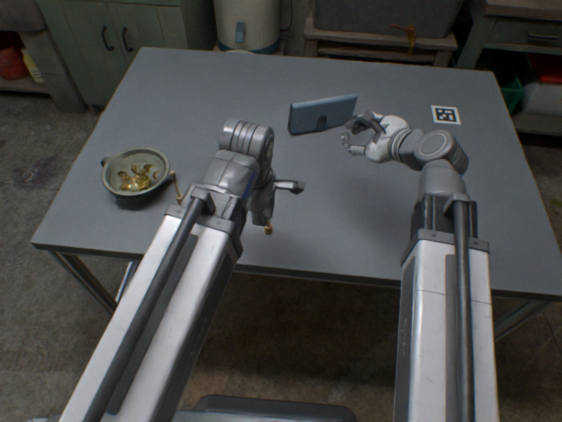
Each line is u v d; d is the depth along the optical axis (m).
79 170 0.994
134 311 0.405
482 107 1.158
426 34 1.592
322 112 1.035
